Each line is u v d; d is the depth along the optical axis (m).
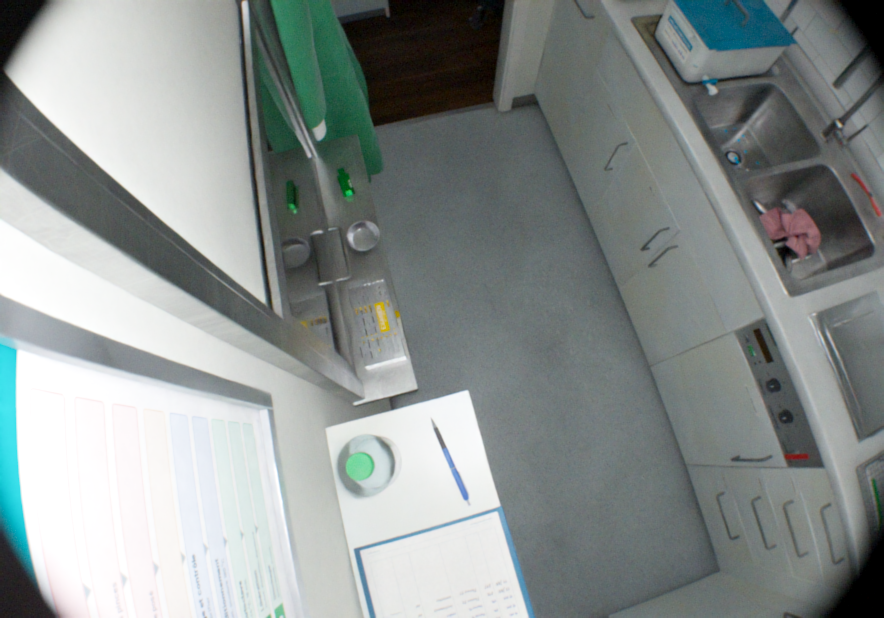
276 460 0.405
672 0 1.206
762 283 1.066
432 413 0.678
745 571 1.371
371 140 1.571
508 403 1.854
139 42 0.342
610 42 1.466
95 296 0.235
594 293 2.013
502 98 2.259
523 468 1.769
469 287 2.025
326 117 1.445
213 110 0.509
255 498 0.355
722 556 1.507
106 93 0.281
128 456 0.216
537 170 2.231
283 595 0.348
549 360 1.913
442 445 0.654
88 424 0.193
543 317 1.977
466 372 1.898
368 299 1.019
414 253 2.083
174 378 0.269
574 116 1.900
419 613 0.583
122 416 0.220
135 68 0.330
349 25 2.590
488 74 2.445
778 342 1.044
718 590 1.386
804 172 1.217
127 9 0.325
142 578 0.195
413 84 2.422
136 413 0.233
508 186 2.200
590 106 1.738
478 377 1.890
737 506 1.372
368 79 2.438
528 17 1.820
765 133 1.402
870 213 1.136
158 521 0.224
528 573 1.640
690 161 1.216
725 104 1.361
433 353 1.925
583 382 1.881
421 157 2.260
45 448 0.162
